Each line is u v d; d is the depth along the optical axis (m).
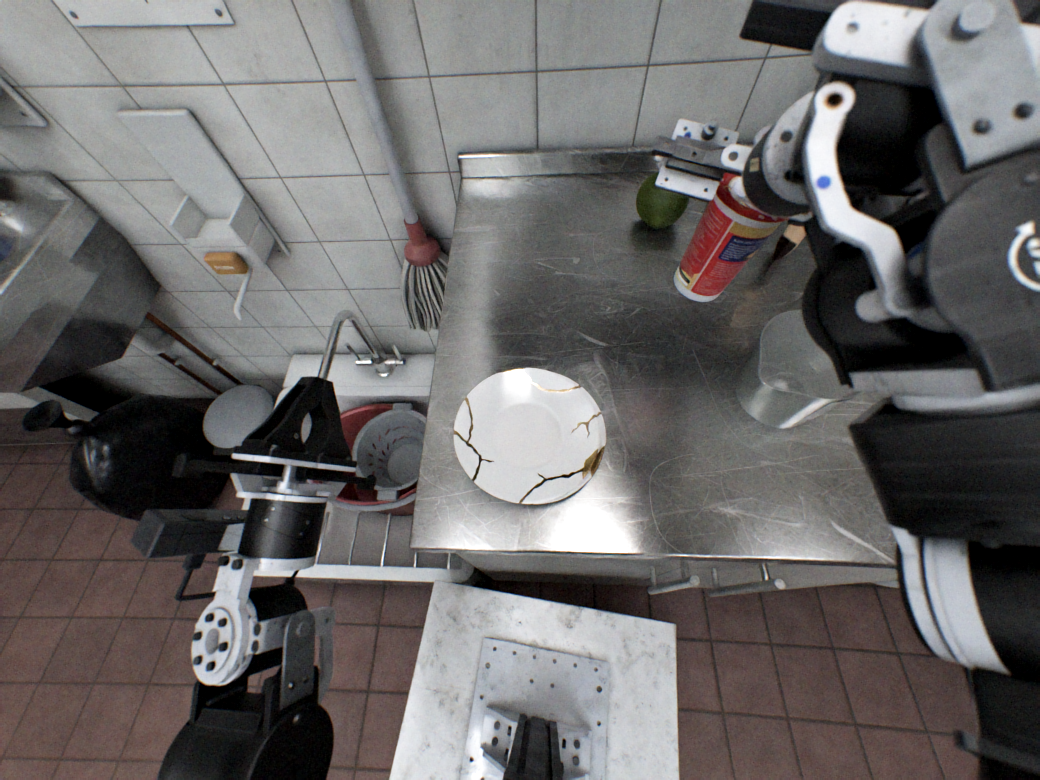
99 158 0.749
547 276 0.620
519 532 0.457
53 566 1.358
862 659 1.123
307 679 0.310
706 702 1.098
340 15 0.509
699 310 0.576
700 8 0.536
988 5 0.144
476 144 0.698
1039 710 0.172
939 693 1.087
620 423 0.508
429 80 0.616
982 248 0.146
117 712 1.169
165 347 1.208
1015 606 0.171
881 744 1.048
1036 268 0.143
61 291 0.791
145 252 0.943
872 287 0.185
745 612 1.184
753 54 0.577
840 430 0.488
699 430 0.498
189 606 1.277
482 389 0.509
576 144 0.692
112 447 1.118
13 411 1.301
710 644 1.154
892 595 1.185
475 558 0.691
